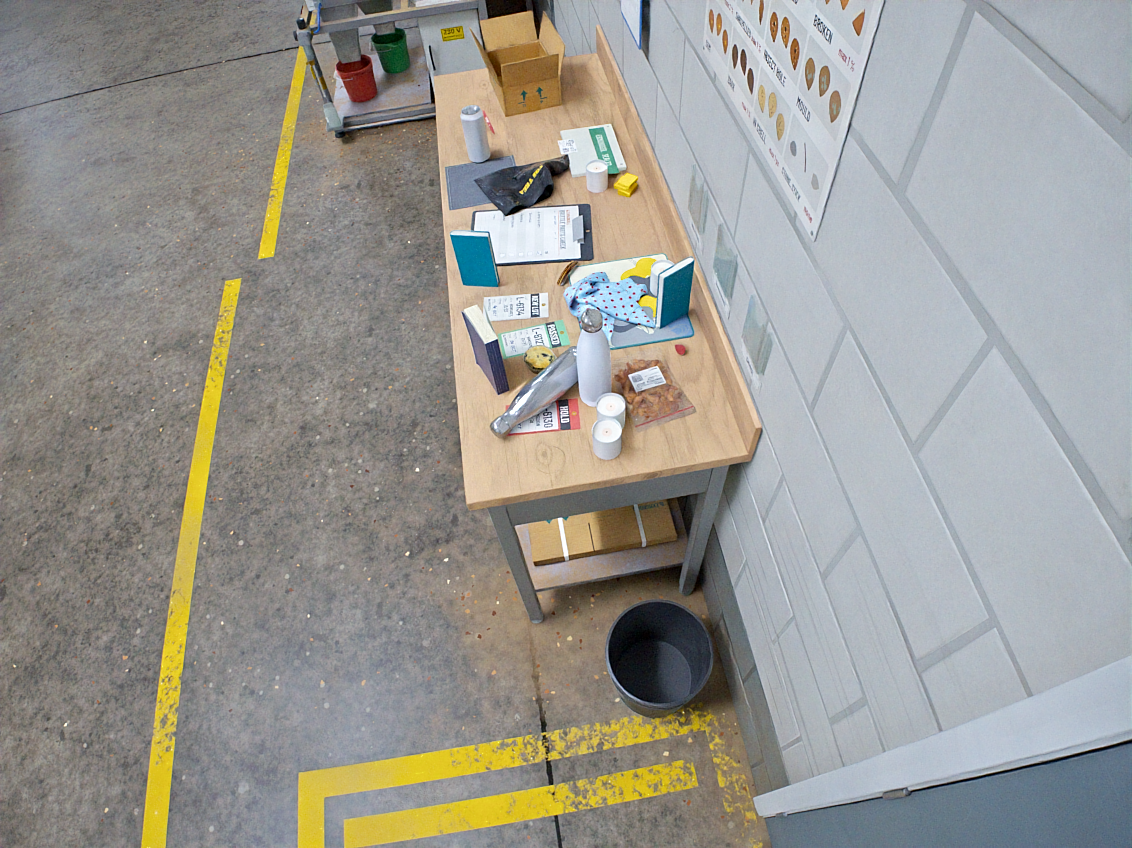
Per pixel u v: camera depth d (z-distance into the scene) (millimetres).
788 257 1021
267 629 2173
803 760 1359
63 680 2094
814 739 1269
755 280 1187
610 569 2028
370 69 3637
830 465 1001
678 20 1337
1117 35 392
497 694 2030
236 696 2054
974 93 543
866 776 996
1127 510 461
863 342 833
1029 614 591
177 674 2097
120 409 2724
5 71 4698
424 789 1887
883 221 734
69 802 1881
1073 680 522
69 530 2412
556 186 1874
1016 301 546
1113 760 501
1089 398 483
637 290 1605
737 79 1075
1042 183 490
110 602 2245
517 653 2097
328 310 2970
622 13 1721
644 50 1672
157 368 2839
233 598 2238
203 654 2133
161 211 3471
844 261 843
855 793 1059
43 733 1998
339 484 2469
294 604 2218
